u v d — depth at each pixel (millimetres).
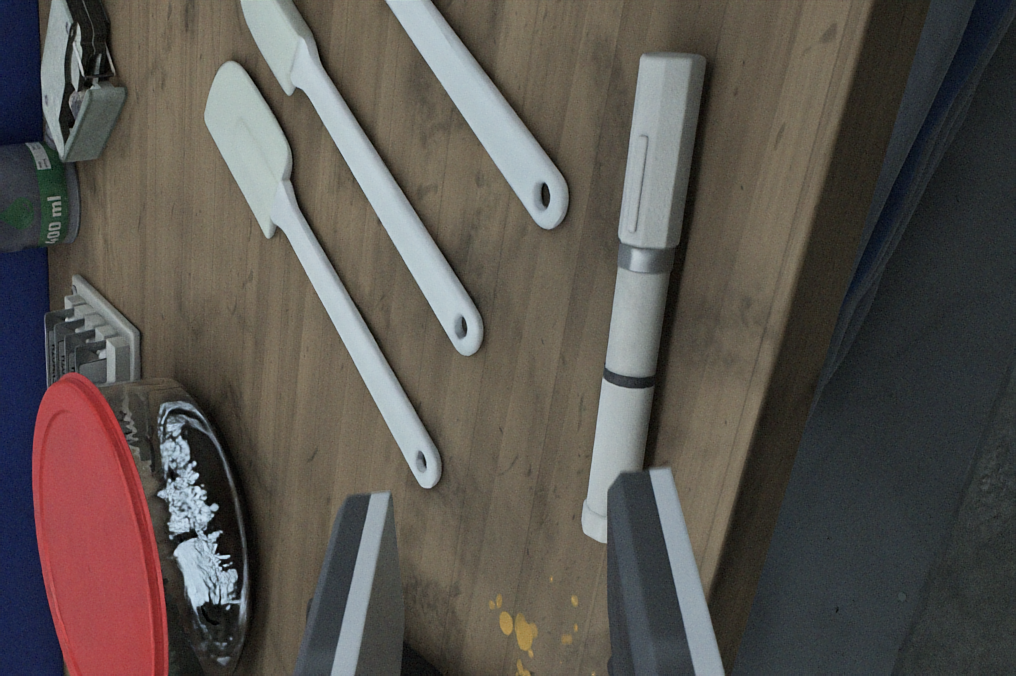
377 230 508
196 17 618
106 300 813
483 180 440
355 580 137
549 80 400
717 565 376
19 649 1053
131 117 718
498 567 476
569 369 418
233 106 586
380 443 538
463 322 467
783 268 333
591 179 391
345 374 553
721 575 380
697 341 365
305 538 620
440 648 525
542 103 405
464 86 429
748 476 363
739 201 341
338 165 525
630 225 355
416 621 539
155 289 735
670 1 350
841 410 1000
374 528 147
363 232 517
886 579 992
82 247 838
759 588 1113
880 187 862
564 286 412
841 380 995
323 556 606
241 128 580
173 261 703
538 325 428
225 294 650
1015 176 841
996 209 857
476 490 480
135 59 697
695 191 355
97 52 716
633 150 350
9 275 895
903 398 948
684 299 366
